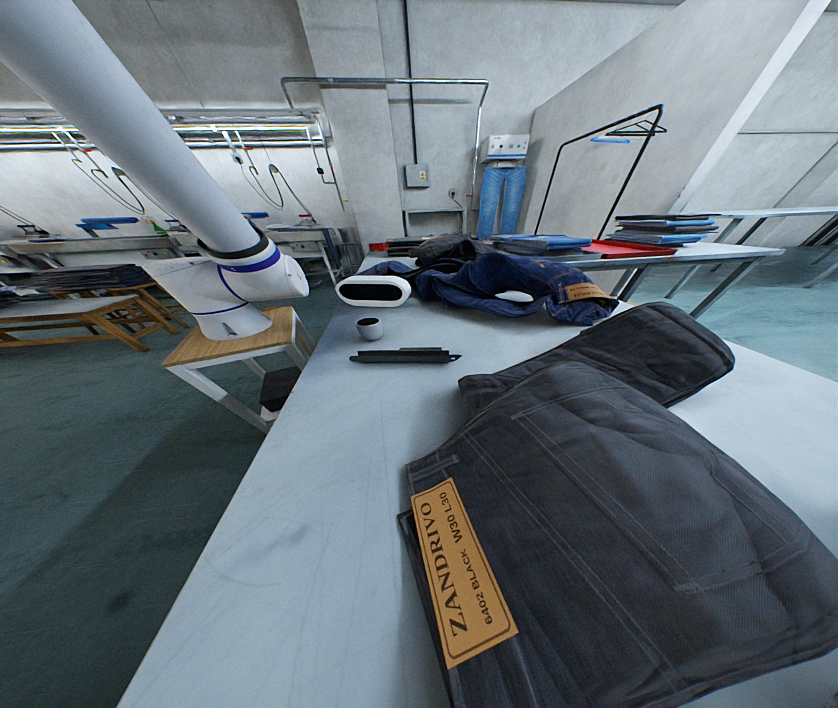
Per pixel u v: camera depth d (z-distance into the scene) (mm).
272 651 129
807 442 228
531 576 128
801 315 1900
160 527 731
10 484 870
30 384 1420
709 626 97
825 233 4431
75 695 475
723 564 104
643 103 1577
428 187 3081
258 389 1307
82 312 1429
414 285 766
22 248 2267
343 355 398
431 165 2909
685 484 124
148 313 1806
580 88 2030
